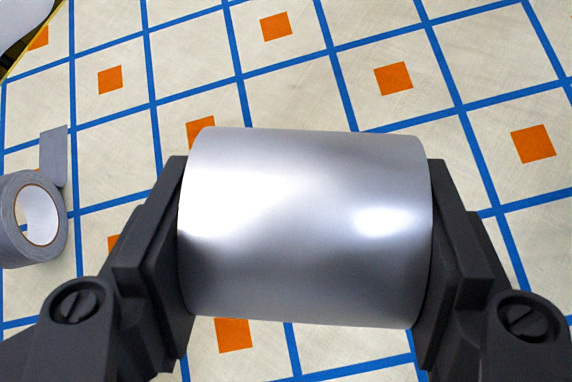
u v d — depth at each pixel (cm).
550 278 29.5
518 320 6.5
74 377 5.8
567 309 28.7
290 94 37.8
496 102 33.9
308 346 31.5
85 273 36.8
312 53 38.6
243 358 32.2
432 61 36.0
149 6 44.2
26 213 37.7
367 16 38.5
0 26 44.4
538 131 32.6
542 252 30.1
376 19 38.3
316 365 31.0
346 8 39.2
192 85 40.1
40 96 43.7
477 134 33.5
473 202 32.1
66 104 42.6
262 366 31.8
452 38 36.3
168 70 41.2
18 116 43.6
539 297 6.7
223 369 32.2
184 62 41.1
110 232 37.5
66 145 41.1
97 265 36.8
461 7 37.0
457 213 8.2
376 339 30.7
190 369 32.7
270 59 39.2
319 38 38.9
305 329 31.9
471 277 6.8
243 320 33.0
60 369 5.9
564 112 32.6
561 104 32.8
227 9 41.9
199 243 8.4
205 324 33.5
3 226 31.0
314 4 40.1
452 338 7.3
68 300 7.0
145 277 7.6
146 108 40.5
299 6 40.3
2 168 42.0
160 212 8.5
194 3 43.0
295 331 32.0
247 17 41.2
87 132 41.1
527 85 33.8
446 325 7.7
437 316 7.6
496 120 33.5
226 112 38.6
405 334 30.4
